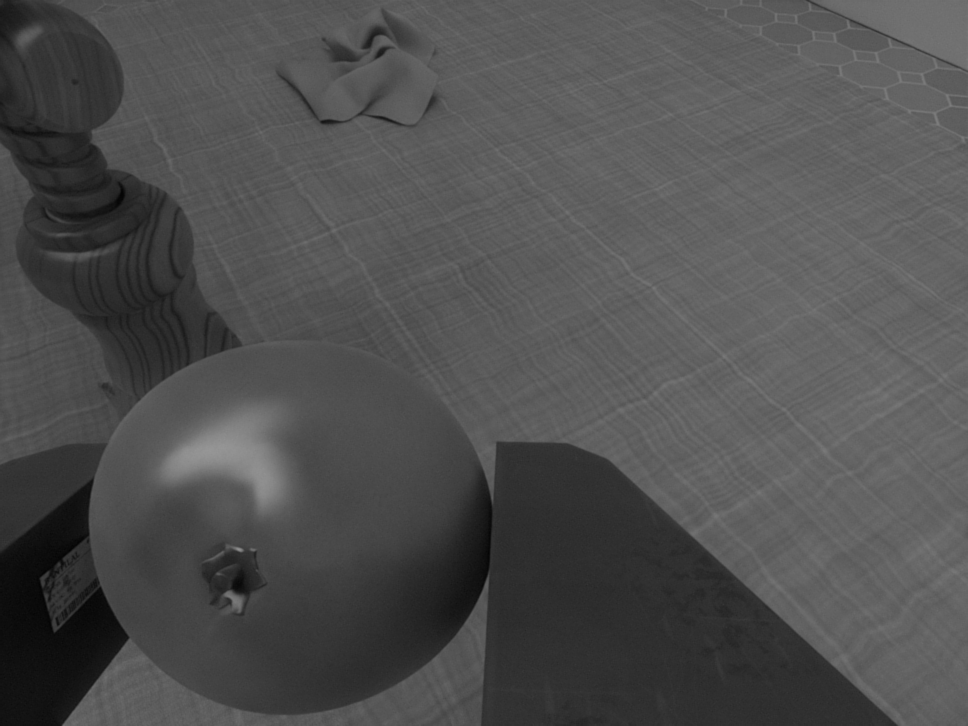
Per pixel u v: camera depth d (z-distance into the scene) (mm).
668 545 69
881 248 342
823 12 526
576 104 438
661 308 316
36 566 75
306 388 74
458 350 299
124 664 214
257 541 65
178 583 67
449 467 79
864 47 488
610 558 67
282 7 540
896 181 379
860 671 211
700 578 64
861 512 247
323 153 403
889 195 371
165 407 73
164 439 69
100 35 141
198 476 67
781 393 283
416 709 205
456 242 349
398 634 72
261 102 441
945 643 217
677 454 264
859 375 288
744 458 262
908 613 223
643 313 314
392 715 204
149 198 204
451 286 327
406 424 77
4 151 407
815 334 304
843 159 394
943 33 465
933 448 264
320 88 439
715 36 499
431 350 298
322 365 79
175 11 533
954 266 332
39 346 304
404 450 74
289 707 74
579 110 433
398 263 337
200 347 235
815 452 263
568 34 504
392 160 398
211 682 71
